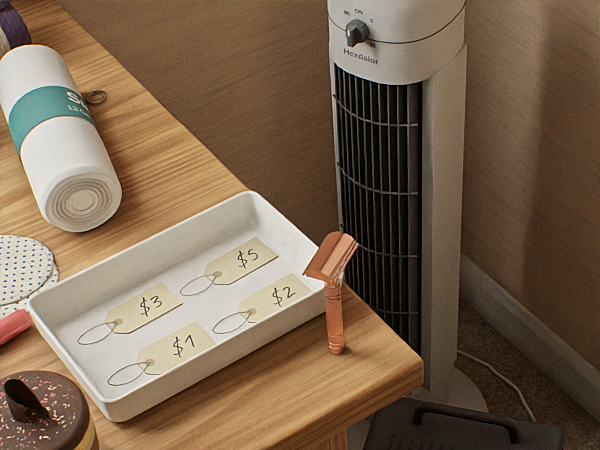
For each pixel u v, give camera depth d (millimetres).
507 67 1703
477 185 1902
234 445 929
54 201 1079
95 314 1032
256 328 973
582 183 1670
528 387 1927
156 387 941
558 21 1567
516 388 1920
